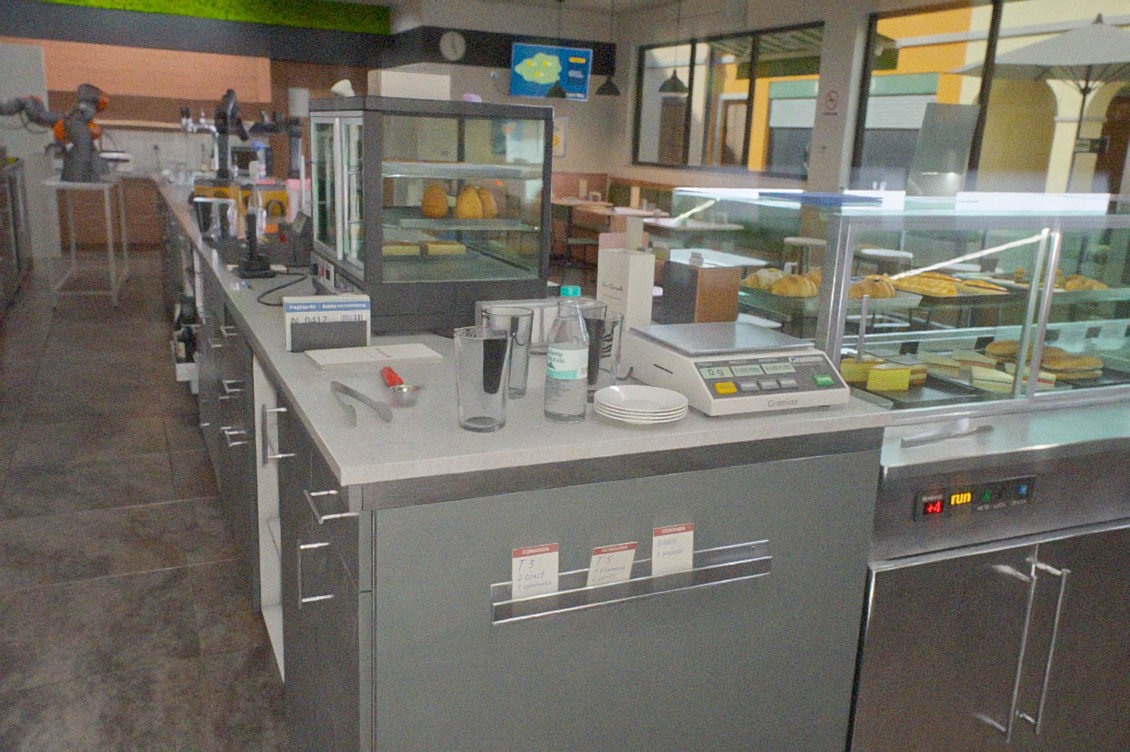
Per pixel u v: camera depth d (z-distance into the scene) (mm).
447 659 1406
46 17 9837
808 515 1636
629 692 1565
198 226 4014
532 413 1540
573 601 1456
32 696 2436
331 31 10977
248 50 10668
